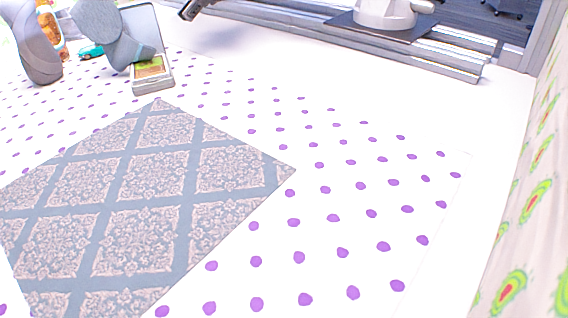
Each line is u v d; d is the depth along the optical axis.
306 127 0.401
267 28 0.708
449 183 0.318
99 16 0.464
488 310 0.173
